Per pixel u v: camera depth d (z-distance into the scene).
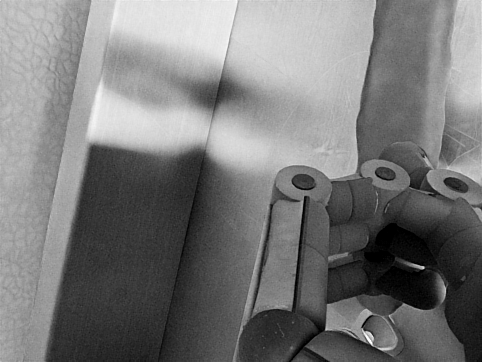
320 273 0.097
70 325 0.222
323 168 0.246
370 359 0.076
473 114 0.208
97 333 0.242
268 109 0.266
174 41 0.237
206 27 0.258
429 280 0.139
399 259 0.198
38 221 0.227
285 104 0.260
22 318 0.233
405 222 0.124
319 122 0.248
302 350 0.079
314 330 0.086
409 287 0.140
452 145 0.212
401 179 0.126
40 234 0.230
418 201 0.121
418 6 0.197
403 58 0.200
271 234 0.111
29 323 0.238
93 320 0.236
